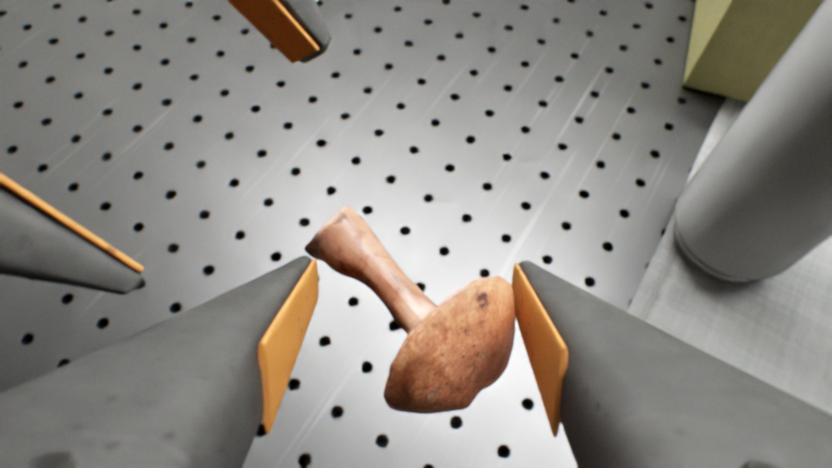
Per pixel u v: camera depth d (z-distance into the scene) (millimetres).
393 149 347
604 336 95
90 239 85
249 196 328
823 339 293
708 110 368
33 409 69
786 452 65
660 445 67
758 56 340
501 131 355
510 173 340
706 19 367
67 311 292
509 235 320
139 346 87
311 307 132
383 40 392
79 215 319
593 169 343
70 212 320
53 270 82
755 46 336
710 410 73
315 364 282
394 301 132
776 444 66
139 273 91
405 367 114
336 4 408
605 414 77
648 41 397
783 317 298
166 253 309
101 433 65
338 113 359
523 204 334
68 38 386
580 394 86
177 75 372
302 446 263
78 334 286
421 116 360
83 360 83
